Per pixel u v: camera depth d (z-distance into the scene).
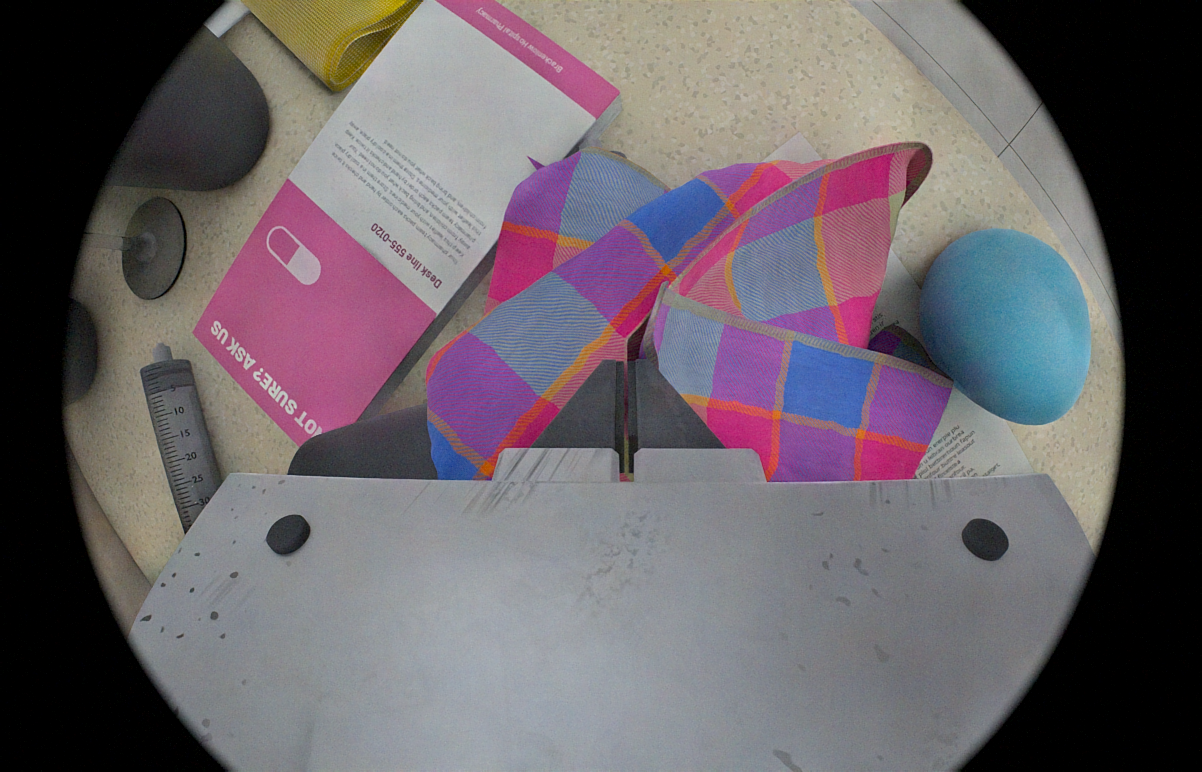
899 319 0.186
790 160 0.185
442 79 0.182
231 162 0.190
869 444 0.177
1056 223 0.814
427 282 0.191
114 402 0.236
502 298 0.191
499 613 0.054
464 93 0.182
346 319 0.196
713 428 0.164
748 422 0.169
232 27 0.207
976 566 0.053
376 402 0.204
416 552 0.061
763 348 0.171
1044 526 0.056
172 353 0.227
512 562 0.059
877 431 0.177
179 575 0.057
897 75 0.177
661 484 0.068
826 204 0.163
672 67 0.187
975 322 0.140
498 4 0.177
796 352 0.174
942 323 0.152
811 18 0.179
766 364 0.172
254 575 0.058
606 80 0.176
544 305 0.158
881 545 0.057
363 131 0.188
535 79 0.179
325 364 0.199
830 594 0.053
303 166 0.192
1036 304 0.127
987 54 0.794
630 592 0.055
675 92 0.188
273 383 0.203
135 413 0.234
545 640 0.051
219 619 0.053
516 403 0.147
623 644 0.050
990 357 0.140
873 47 0.177
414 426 0.150
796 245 0.173
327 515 0.066
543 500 0.066
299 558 0.060
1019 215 0.176
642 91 0.190
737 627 0.051
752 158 0.188
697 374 0.159
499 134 0.182
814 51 0.180
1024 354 0.133
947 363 0.157
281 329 0.200
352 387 0.199
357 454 0.144
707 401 0.163
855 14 0.176
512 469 0.085
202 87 0.152
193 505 0.205
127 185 0.159
